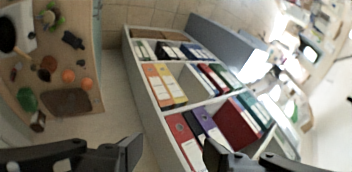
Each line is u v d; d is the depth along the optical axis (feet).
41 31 0.683
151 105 1.591
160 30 4.209
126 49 3.123
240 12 5.490
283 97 6.323
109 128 2.051
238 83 2.829
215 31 3.567
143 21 3.910
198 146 1.283
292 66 13.210
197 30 4.293
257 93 4.953
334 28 5.145
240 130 1.979
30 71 0.820
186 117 1.575
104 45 3.808
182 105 1.942
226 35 3.235
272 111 5.173
